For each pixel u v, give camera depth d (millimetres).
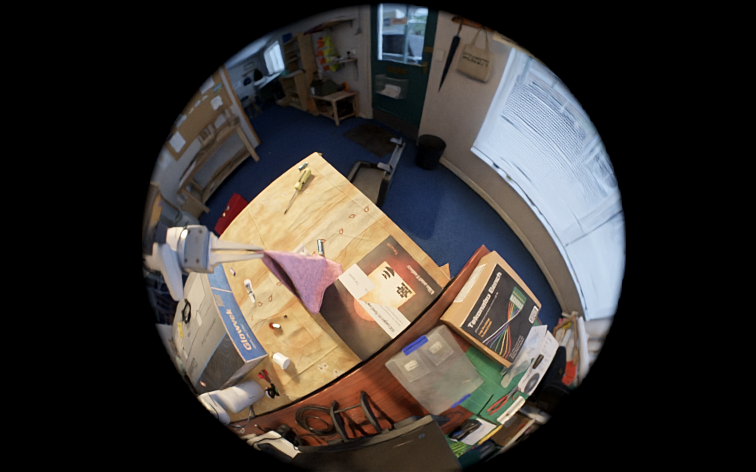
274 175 1580
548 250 1067
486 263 427
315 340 423
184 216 1002
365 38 668
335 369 391
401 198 1461
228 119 950
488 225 1396
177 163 632
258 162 1692
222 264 483
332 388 359
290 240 528
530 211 1079
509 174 1012
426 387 366
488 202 1471
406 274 448
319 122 1950
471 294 389
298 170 635
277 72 2054
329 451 128
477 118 919
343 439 192
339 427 228
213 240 155
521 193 1067
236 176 1634
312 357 402
